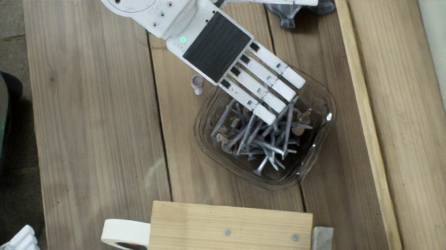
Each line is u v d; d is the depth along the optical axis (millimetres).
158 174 1112
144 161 1118
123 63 1157
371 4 932
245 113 1126
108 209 1100
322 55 1157
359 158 1115
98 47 1165
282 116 1087
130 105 1140
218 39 1017
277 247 830
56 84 1150
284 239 833
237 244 832
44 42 1168
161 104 1140
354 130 1126
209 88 1145
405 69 910
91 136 1128
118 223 989
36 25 1175
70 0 1185
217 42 1016
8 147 2040
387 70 910
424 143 886
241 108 1136
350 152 1117
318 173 1110
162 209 843
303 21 1171
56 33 1171
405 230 861
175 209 843
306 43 1162
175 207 843
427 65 911
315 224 1091
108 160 1119
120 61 1158
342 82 1145
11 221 1988
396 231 848
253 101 1050
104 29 1172
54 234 1091
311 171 1111
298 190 1104
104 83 1149
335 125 1128
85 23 1175
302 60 1155
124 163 1117
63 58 1161
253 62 1041
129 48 1163
